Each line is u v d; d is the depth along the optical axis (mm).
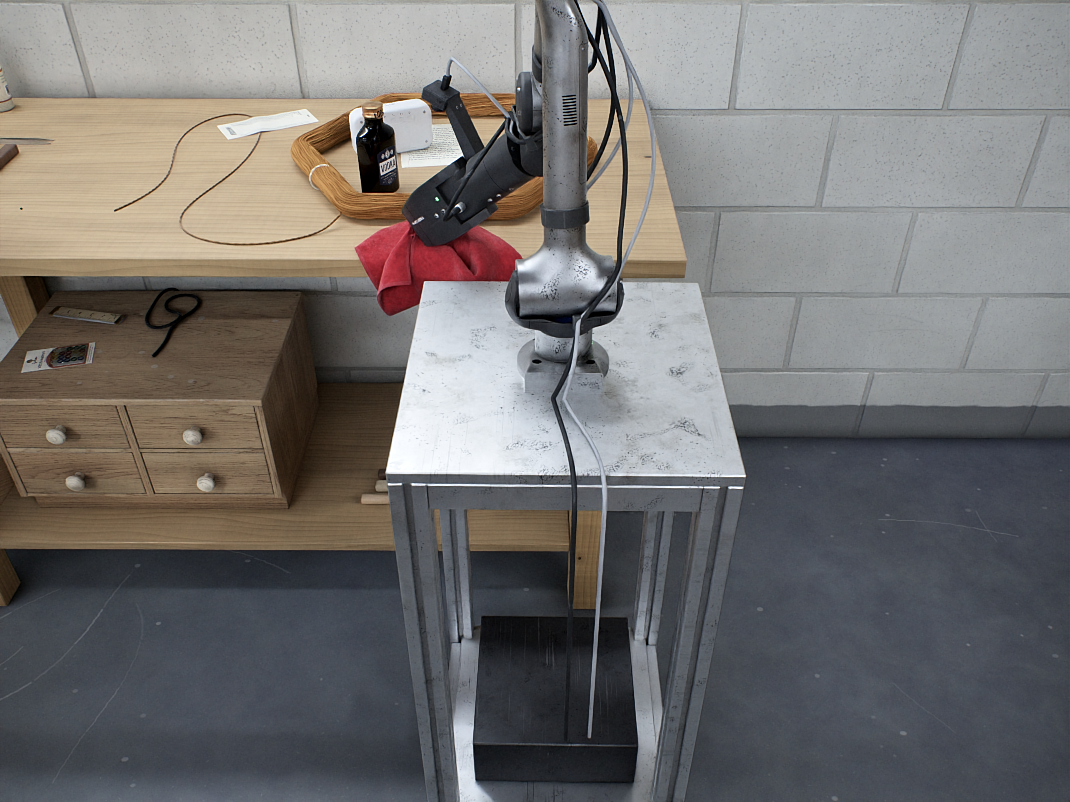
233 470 1740
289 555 1989
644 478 939
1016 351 2128
